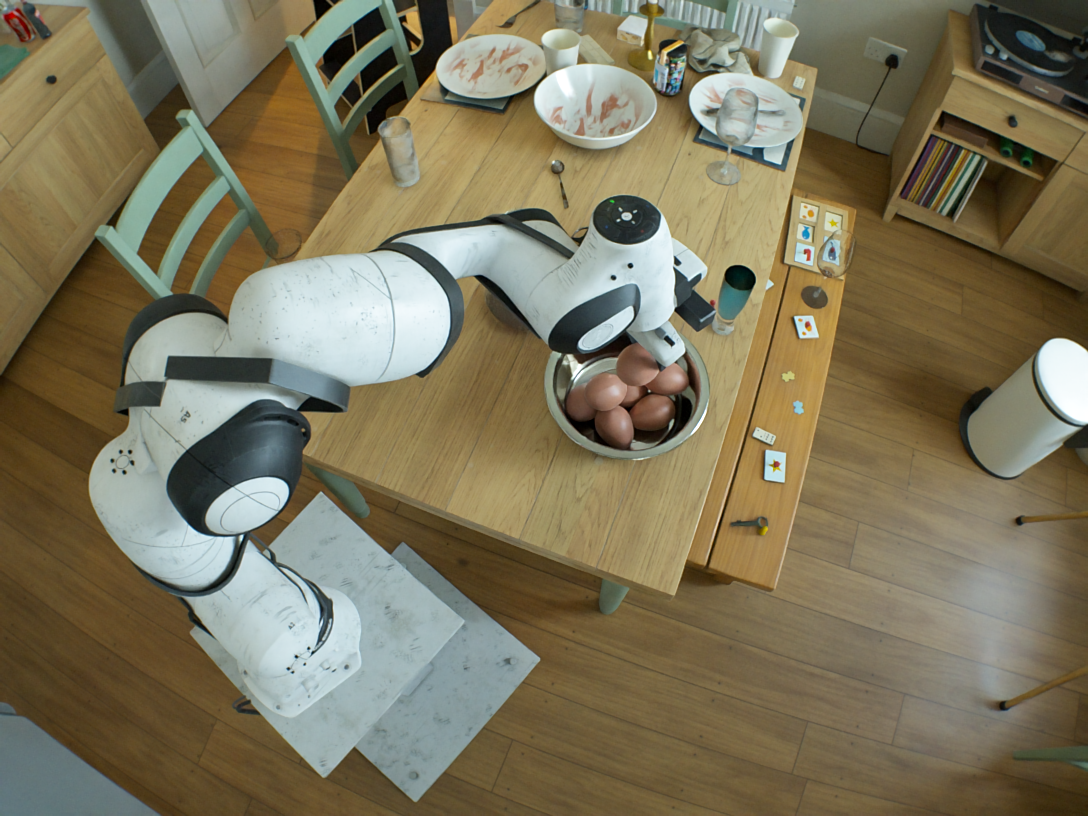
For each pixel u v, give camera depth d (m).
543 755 1.613
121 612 1.758
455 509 1.104
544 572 1.818
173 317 0.513
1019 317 2.164
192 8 2.226
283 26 2.762
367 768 1.596
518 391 1.194
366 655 1.045
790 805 1.537
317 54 1.513
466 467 1.135
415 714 1.647
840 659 1.696
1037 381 1.589
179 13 2.175
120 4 2.292
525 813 1.550
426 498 1.112
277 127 2.599
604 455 1.050
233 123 2.629
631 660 1.714
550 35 1.451
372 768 1.596
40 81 1.762
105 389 2.079
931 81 1.976
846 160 2.479
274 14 2.668
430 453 1.146
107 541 1.850
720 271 1.302
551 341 0.722
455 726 1.634
